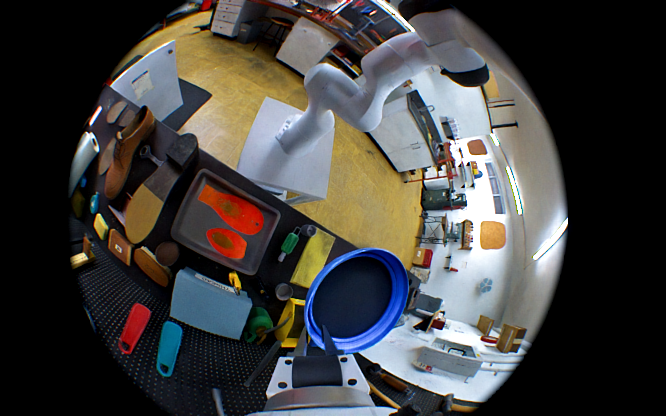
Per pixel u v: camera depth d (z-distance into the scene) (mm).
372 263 218
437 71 755
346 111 310
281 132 549
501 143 1075
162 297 202
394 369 326
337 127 1686
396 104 1473
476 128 1016
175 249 225
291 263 434
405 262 2726
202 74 706
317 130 415
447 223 2686
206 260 299
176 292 191
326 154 687
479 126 943
